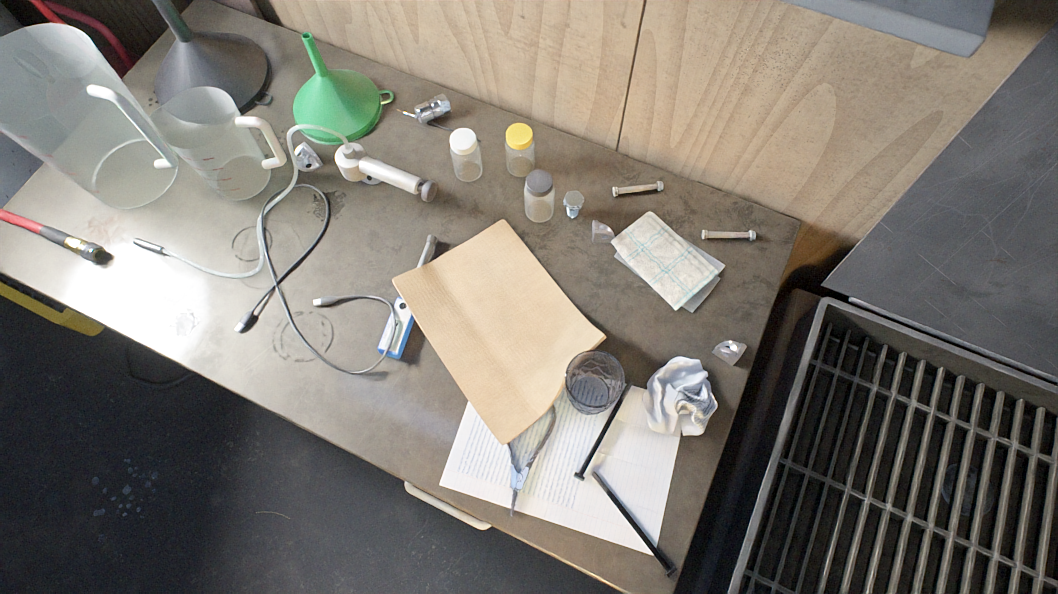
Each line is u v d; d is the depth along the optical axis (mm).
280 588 1622
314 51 978
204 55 1058
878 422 1008
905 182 897
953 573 919
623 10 857
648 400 885
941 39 449
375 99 1093
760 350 1170
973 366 958
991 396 1008
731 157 1012
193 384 1843
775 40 792
